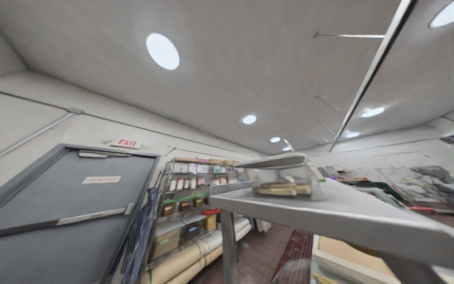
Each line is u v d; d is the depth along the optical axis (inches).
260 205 5.38
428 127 128.91
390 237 2.66
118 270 34.82
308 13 35.07
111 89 58.30
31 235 30.10
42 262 29.24
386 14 36.39
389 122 121.41
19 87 41.17
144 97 65.07
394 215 2.99
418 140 129.84
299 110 88.05
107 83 54.75
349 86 66.32
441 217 76.83
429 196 85.17
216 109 80.36
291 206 4.47
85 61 44.61
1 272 25.62
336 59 49.94
